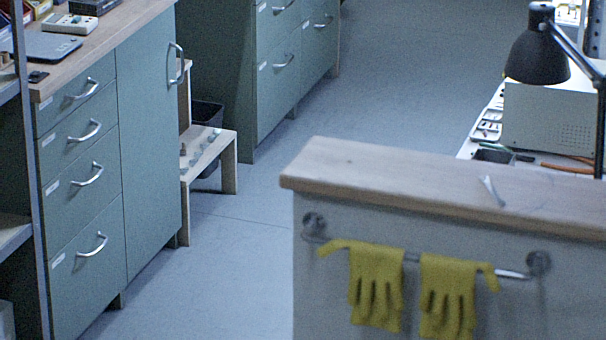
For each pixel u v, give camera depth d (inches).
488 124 143.59
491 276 88.75
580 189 91.49
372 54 247.45
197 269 181.18
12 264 153.03
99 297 164.59
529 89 135.08
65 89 148.97
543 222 88.12
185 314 171.54
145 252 174.96
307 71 222.55
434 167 94.37
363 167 94.36
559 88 134.06
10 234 143.91
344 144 97.56
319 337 98.96
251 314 171.56
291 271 180.75
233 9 198.79
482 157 134.62
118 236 166.92
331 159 95.45
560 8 174.76
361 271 92.04
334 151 96.56
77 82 151.26
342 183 92.29
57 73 145.67
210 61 203.54
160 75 170.99
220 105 204.60
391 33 256.68
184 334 167.57
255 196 199.30
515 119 136.82
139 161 169.20
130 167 167.10
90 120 155.34
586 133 135.06
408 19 263.25
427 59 245.42
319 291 97.37
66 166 152.23
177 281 178.50
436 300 90.87
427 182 92.39
